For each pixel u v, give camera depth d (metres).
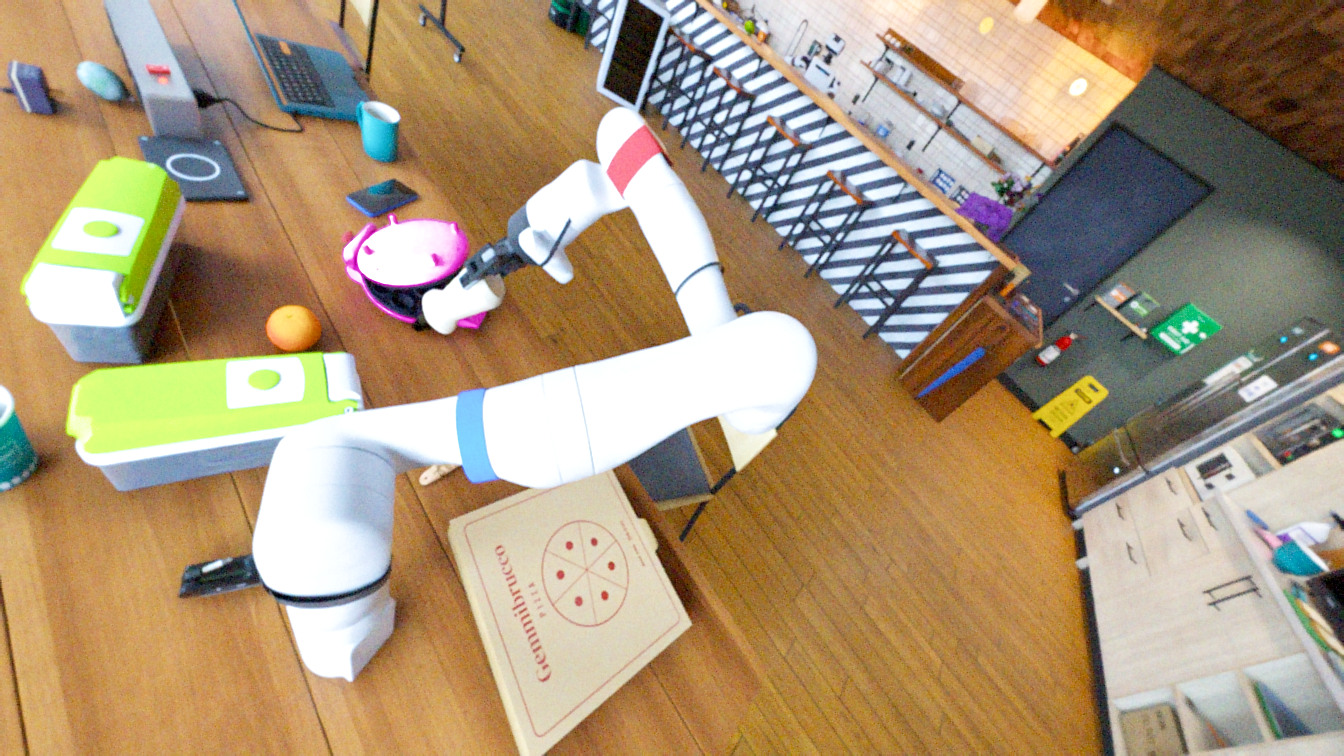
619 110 0.528
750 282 3.565
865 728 1.662
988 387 4.799
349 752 0.489
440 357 0.852
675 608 0.724
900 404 3.505
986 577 2.626
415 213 1.063
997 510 3.197
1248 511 2.604
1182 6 2.816
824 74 4.753
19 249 0.631
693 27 4.725
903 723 1.753
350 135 1.124
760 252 4.056
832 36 4.615
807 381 0.410
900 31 5.648
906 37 5.622
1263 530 2.479
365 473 0.354
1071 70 4.750
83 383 0.471
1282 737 1.688
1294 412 2.747
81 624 0.456
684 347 0.409
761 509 2.095
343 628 0.434
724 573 1.784
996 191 3.218
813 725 1.574
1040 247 4.666
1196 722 1.981
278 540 0.310
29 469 0.498
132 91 0.889
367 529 0.339
